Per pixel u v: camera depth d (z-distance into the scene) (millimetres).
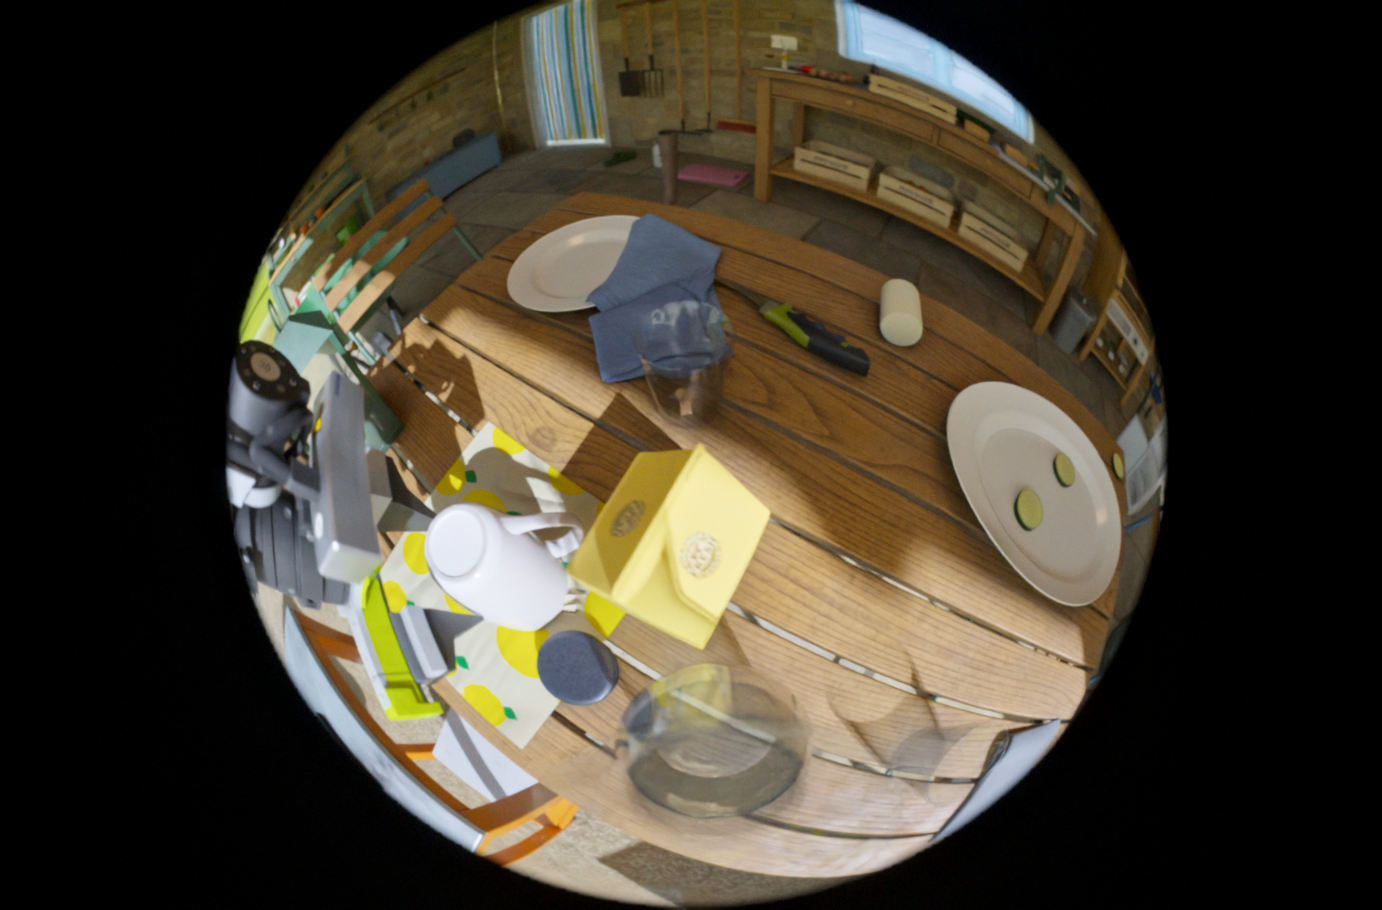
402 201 664
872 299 460
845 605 285
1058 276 1108
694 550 188
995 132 1021
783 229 1789
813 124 1804
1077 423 358
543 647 253
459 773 490
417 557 307
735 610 956
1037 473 322
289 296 1605
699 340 398
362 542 97
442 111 1959
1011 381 399
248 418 55
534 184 2336
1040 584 242
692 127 2233
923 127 1048
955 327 437
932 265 1686
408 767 183
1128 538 834
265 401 64
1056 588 238
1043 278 1572
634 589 168
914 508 322
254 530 66
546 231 571
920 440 355
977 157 986
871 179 1669
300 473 84
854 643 268
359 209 1912
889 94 990
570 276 487
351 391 129
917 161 1618
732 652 272
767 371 400
